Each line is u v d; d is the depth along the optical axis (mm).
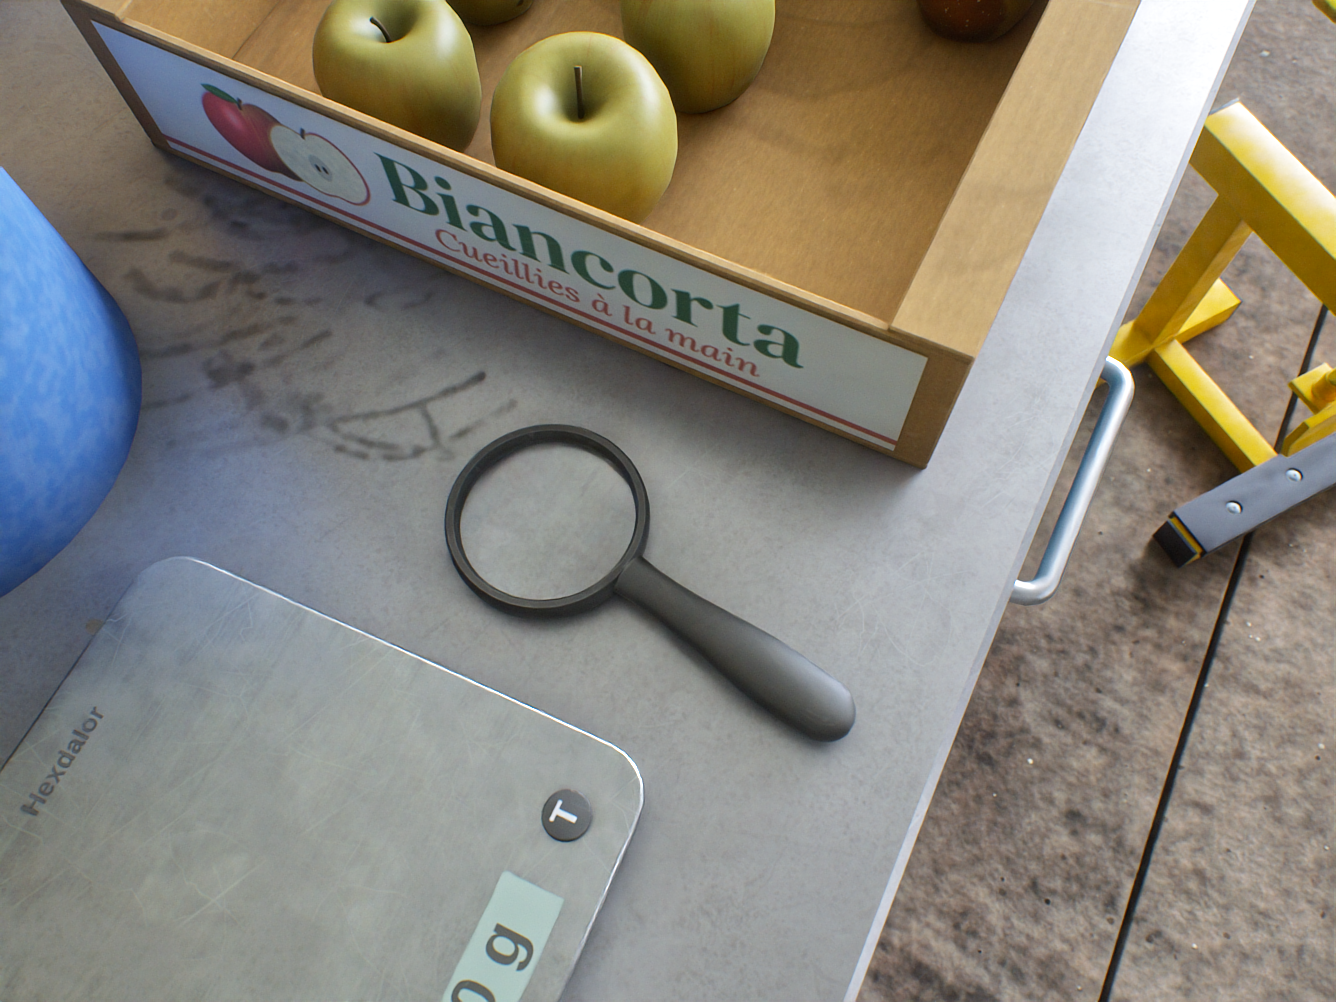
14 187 434
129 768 412
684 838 413
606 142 451
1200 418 1460
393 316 509
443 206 466
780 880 406
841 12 567
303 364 500
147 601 438
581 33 471
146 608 437
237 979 382
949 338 391
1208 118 1225
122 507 474
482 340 503
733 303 425
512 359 498
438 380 495
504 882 391
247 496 475
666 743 427
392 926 387
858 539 458
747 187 526
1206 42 557
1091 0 451
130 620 435
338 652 427
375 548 463
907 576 451
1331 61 1705
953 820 1282
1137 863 1259
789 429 480
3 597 460
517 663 441
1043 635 1366
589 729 430
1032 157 421
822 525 461
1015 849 1268
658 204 524
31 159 550
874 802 416
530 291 494
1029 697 1336
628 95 456
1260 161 1200
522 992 377
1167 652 1353
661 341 477
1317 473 1380
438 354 500
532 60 463
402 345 503
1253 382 1495
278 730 416
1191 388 1455
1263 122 1665
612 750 409
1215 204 1264
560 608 436
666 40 495
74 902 394
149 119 528
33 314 416
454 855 396
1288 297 1546
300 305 513
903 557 455
